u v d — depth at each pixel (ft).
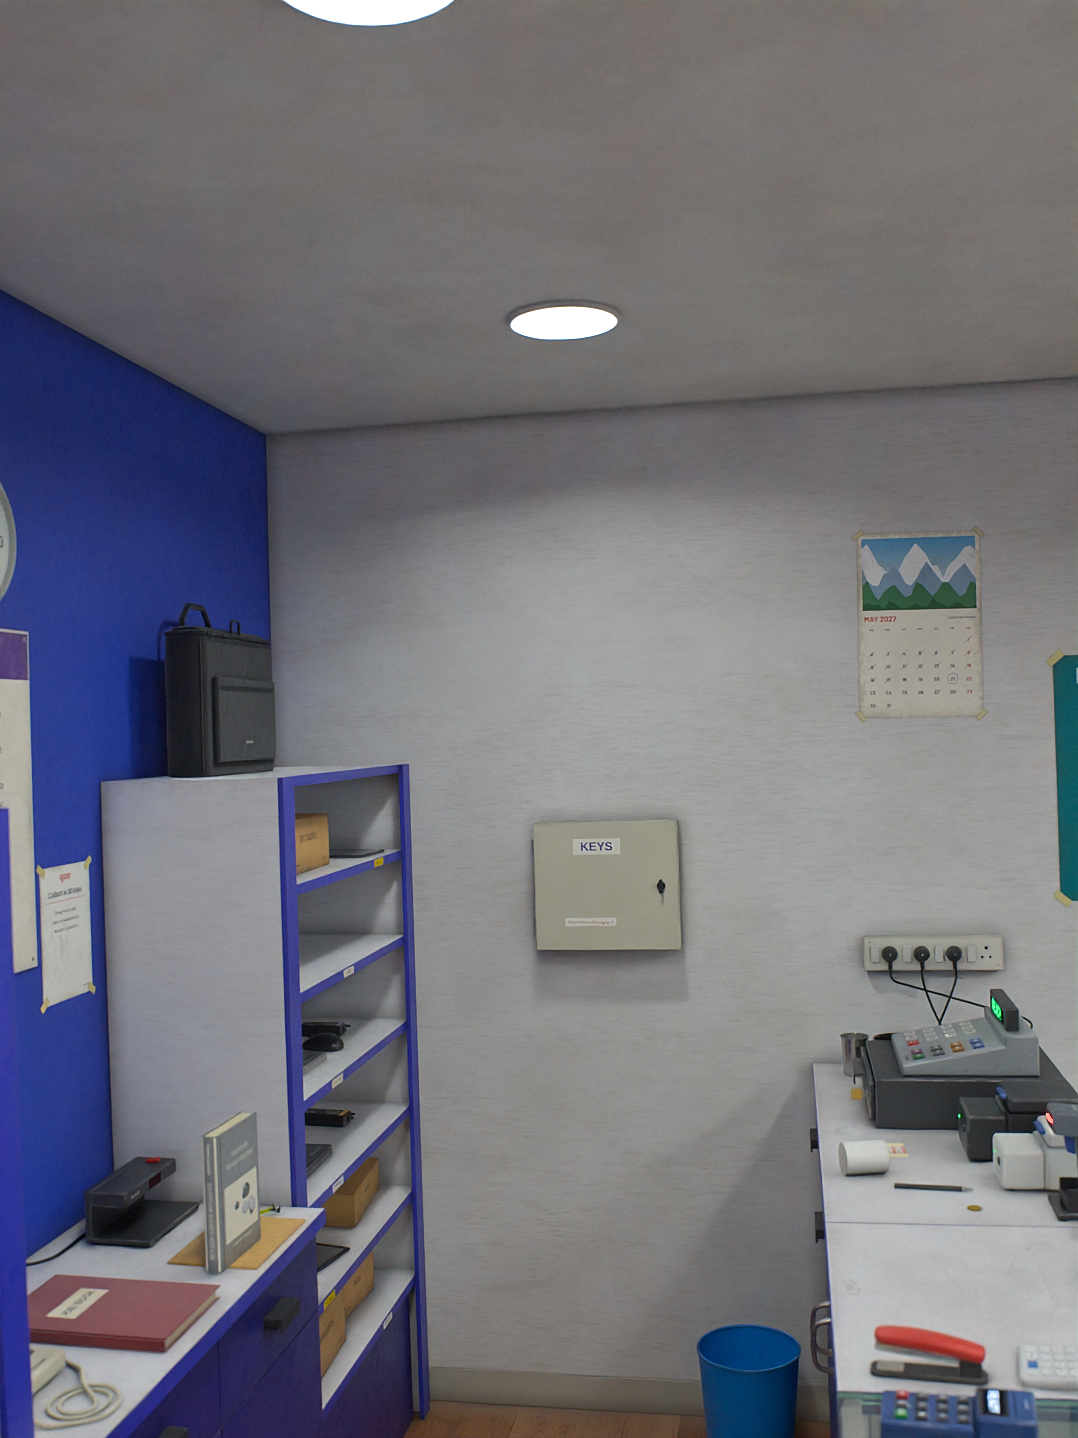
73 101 5.547
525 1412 11.328
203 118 5.761
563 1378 11.382
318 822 10.041
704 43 5.254
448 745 11.624
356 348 9.358
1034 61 5.440
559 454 11.469
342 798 11.560
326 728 11.825
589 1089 11.376
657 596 11.308
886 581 10.965
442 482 11.653
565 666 11.444
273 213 6.865
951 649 10.867
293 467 11.901
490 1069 11.533
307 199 6.700
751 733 11.157
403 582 11.709
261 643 10.308
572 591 11.439
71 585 8.566
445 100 5.681
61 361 8.511
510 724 11.526
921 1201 7.745
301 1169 8.678
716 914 11.196
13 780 7.804
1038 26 5.154
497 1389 11.485
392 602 11.725
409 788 11.500
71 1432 5.740
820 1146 8.843
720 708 11.205
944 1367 5.660
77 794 8.558
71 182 6.369
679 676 11.269
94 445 8.907
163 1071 8.747
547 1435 10.935
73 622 8.578
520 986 11.492
